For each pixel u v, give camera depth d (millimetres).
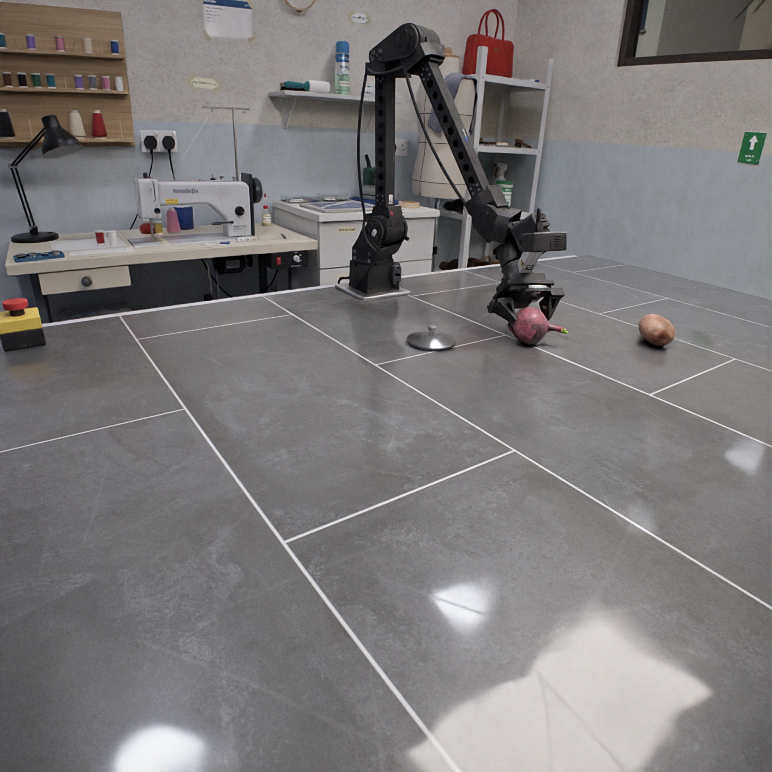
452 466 645
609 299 1395
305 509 559
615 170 2615
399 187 2948
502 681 386
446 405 793
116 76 2053
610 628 433
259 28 2272
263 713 356
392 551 508
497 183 2973
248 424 716
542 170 2999
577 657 406
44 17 1857
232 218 2131
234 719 350
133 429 690
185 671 381
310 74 2464
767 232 2089
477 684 383
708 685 385
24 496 553
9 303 903
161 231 2183
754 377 947
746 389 895
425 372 901
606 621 439
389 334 1066
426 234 2508
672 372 950
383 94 1142
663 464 667
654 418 782
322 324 1105
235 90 2321
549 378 901
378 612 441
